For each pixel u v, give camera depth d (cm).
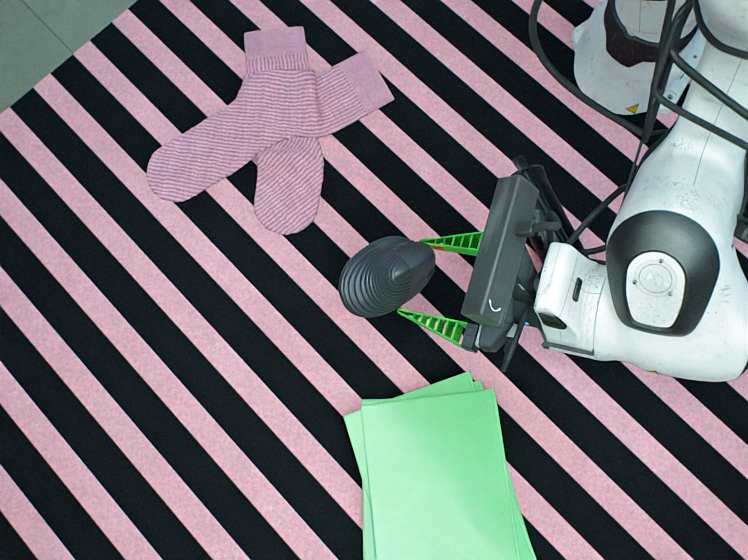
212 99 99.9
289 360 89.0
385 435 81.7
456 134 97.7
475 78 100.2
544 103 98.9
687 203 52.9
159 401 87.8
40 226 94.7
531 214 58.0
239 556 82.5
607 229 93.4
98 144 98.1
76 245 93.9
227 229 94.2
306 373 88.5
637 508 83.4
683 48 87.9
